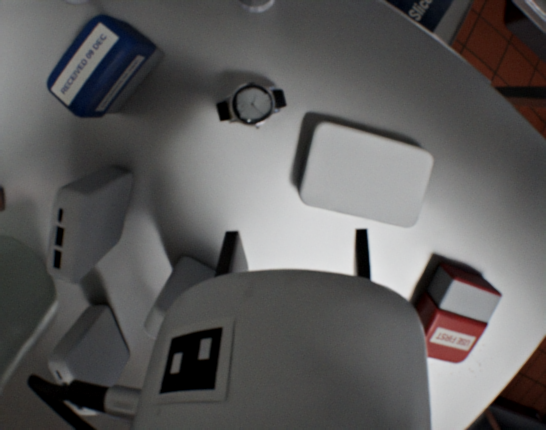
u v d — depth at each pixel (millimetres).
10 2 258
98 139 295
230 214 310
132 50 209
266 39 270
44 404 387
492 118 278
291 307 83
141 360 355
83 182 236
